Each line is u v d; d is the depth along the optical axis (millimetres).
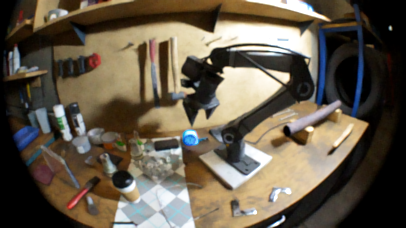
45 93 512
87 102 592
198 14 673
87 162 361
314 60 911
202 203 278
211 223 207
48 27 349
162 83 675
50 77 520
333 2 945
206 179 377
